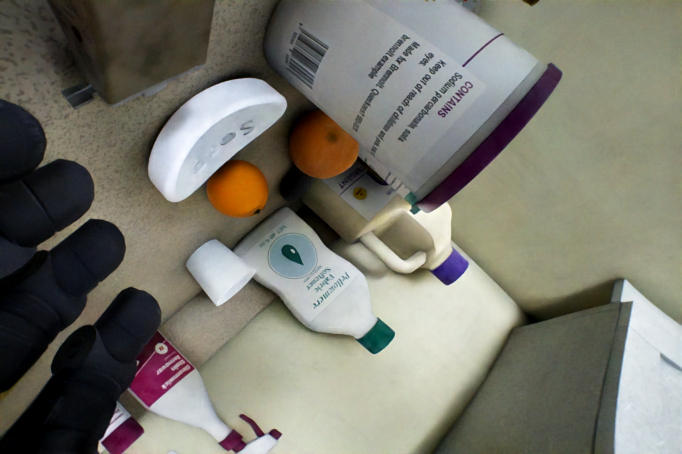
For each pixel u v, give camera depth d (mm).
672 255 425
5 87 94
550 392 448
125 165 180
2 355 67
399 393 595
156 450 444
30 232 70
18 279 78
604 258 507
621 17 312
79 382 82
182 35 104
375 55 154
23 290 77
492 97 139
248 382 539
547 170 500
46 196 71
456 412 601
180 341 520
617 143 387
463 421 571
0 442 71
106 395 85
